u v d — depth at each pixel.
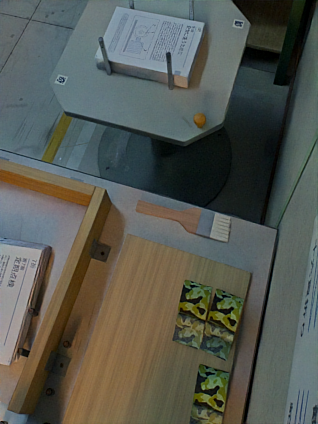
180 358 0.904
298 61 2.114
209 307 0.943
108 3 1.567
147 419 0.863
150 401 0.875
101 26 1.521
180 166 1.975
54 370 0.919
